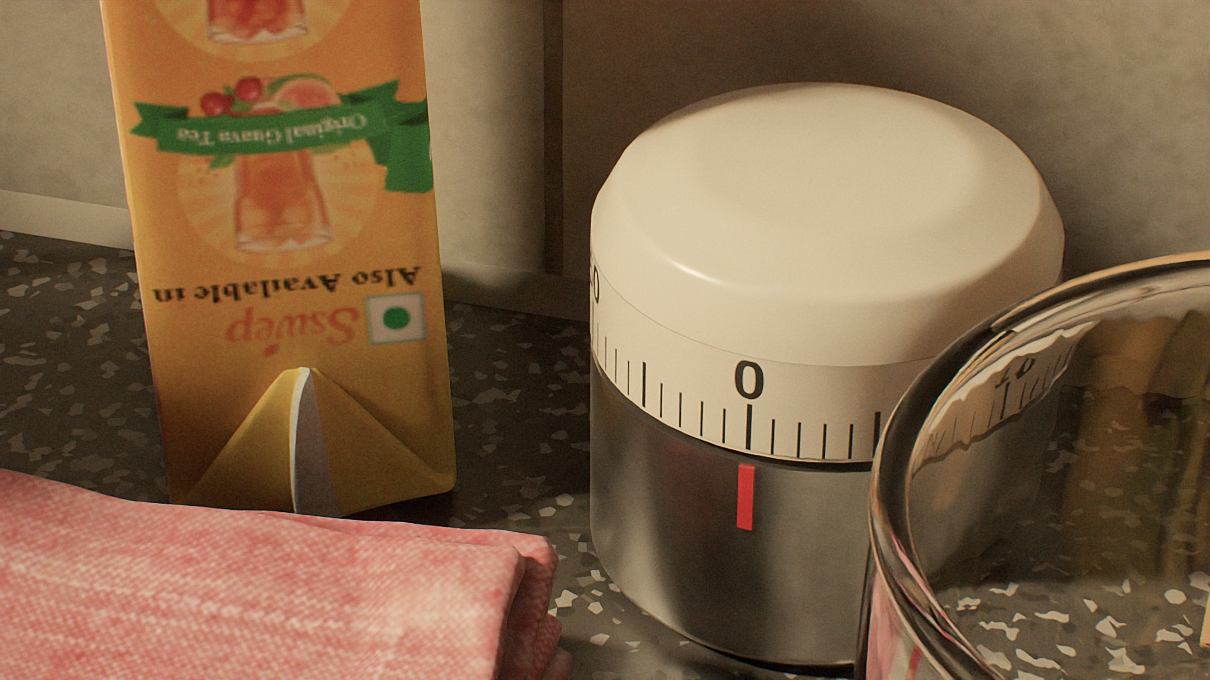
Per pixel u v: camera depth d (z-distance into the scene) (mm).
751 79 477
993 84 467
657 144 429
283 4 415
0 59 512
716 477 417
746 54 475
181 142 425
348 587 414
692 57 478
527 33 483
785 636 427
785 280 403
